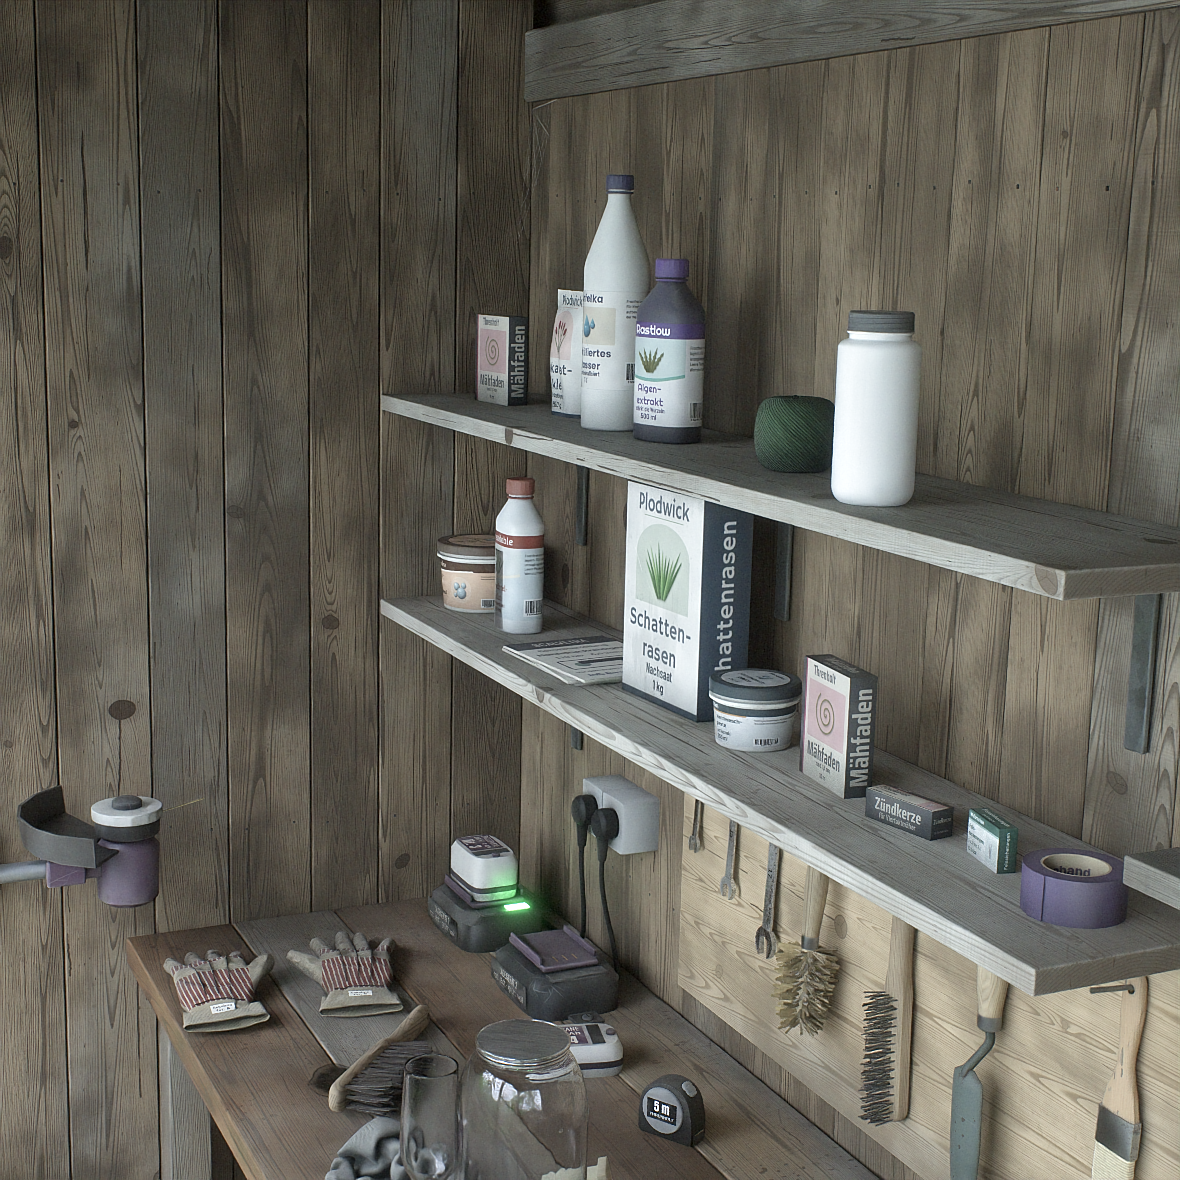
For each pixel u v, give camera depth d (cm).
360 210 258.6
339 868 275.4
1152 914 147.0
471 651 235.9
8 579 247.1
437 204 263.3
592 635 246.6
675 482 182.1
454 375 269.3
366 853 276.8
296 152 253.3
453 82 261.0
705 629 201.1
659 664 209.1
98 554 251.6
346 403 262.8
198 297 251.1
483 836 270.6
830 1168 200.2
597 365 216.7
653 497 207.7
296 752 269.1
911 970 186.5
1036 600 169.7
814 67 198.5
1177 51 149.4
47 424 246.6
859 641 197.4
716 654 202.3
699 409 206.0
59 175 240.6
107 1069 265.5
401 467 268.1
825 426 180.0
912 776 184.0
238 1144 205.1
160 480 253.4
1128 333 156.6
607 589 253.5
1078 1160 165.6
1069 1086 166.2
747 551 201.9
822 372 200.6
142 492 252.7
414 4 256.6
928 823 163.9
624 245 214.4
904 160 184.5
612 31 238.9
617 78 238.4
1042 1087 169.7
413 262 263.3
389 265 261.9
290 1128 206.2
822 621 203.6
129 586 254.2
